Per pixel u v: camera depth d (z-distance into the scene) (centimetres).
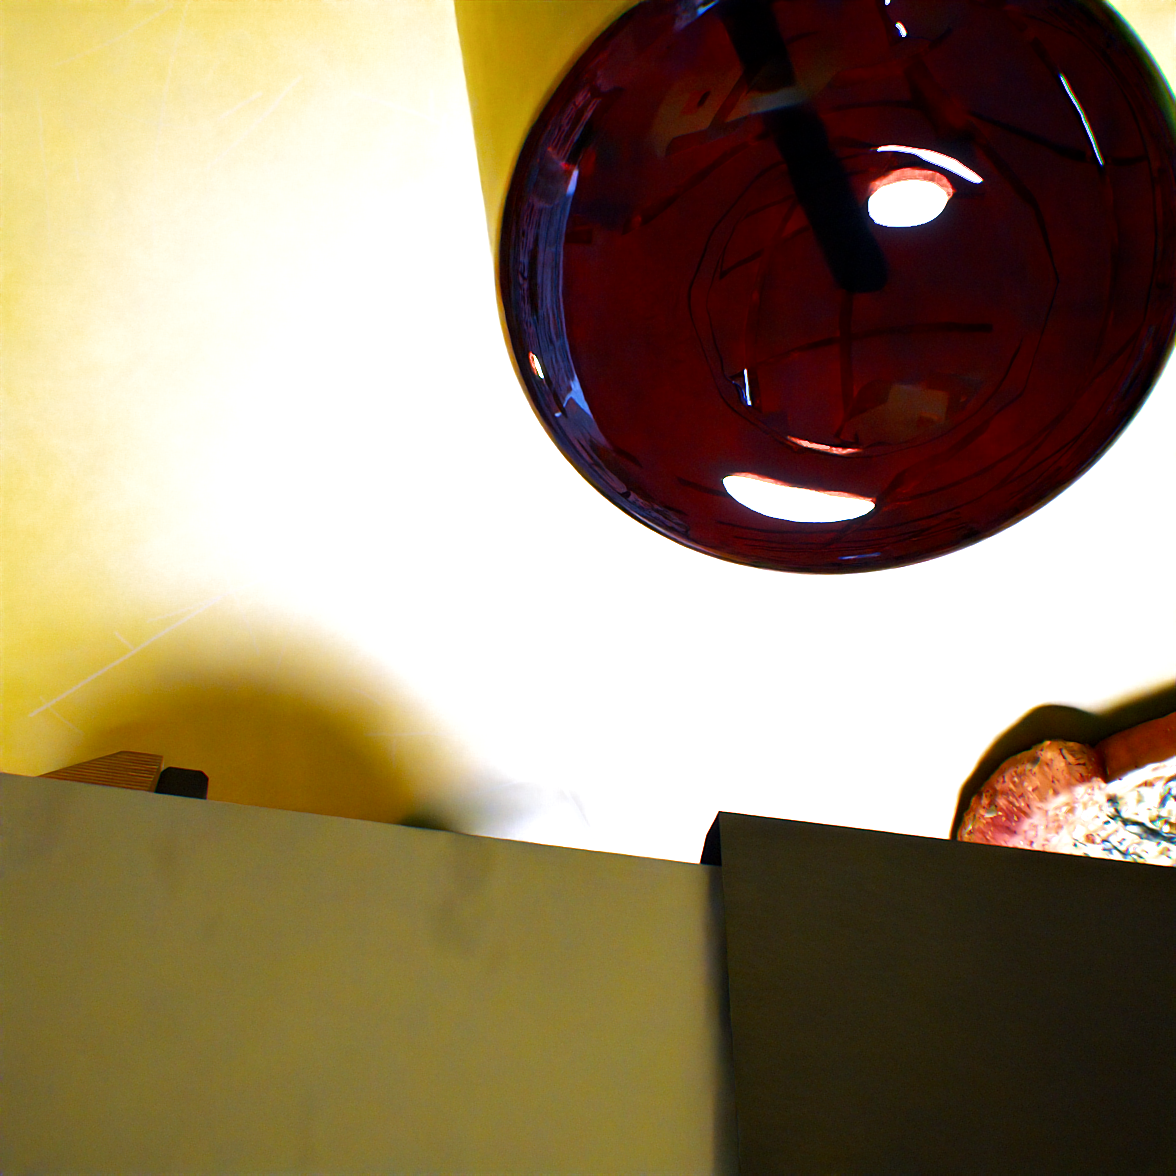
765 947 5.3
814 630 52.4
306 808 54.2
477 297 48.2
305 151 46.5
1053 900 5.7
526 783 54.1
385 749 53.5
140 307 47.9
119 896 5.4
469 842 5.8
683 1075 5.1
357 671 52.4
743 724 53.5
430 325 48.4
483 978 5.3
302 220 47.2
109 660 52.0
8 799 5.6
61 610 51.3
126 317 48.0
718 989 5.4
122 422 49.2
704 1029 5.2
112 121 46.0
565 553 51.2
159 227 47.1
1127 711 53.8
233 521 50.4
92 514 50.2
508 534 50.9
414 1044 5.0
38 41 45.1
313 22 45.2
